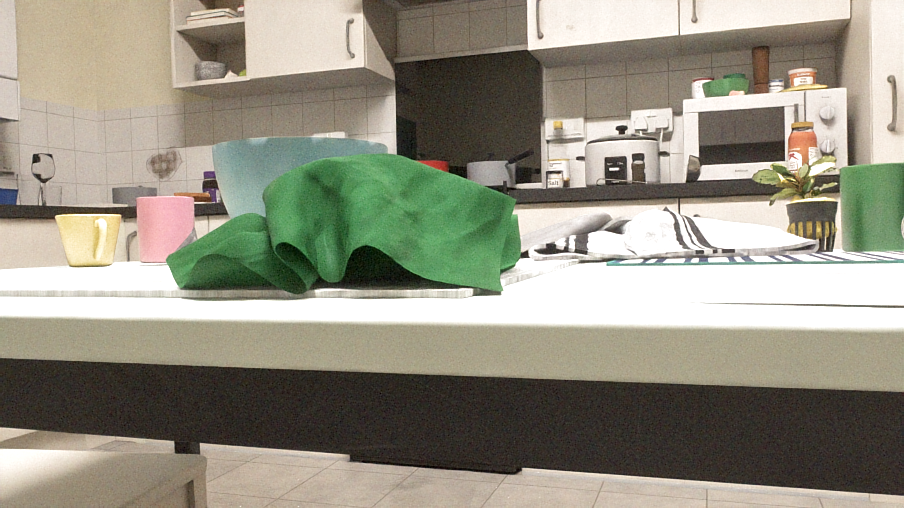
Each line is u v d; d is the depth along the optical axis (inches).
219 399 15.71
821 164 32.42
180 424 16.04
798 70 96.87
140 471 42.70
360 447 14.73
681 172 109.00
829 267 22.14
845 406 12.01
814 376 10.34
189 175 135.49
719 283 17.45
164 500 42.10
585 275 21.95
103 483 40.73
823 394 12.10
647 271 23.18
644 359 11.04
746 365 10.61
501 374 11.76
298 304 14.90
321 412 14.97
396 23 122.27
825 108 87.19
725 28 94.89
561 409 13.45
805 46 103.29
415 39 121.01
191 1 125.86
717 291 15.24
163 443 113.96
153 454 46.04
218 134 133.22
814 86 90.42
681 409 12.81
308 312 13.29
